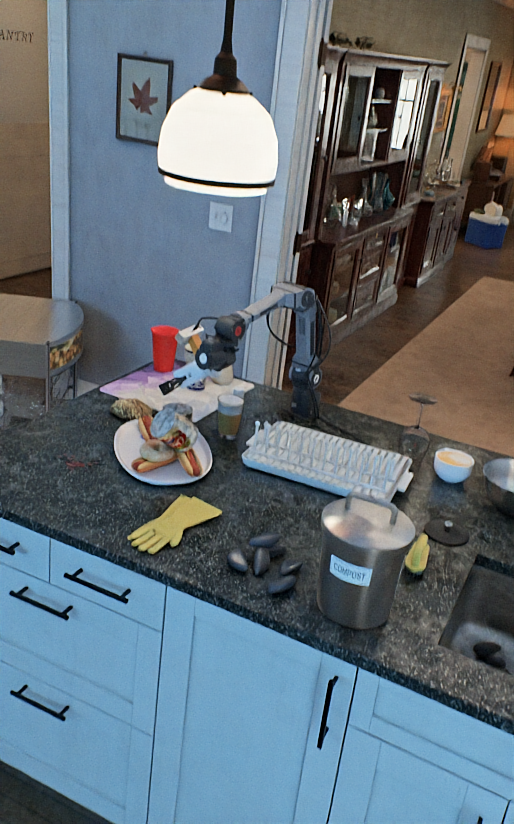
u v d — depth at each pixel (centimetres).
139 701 181.5
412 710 148.5
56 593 182.3
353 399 492.9
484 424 479.1
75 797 204.4
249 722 168.9
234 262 361.9
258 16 320.9
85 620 180.9
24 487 184.2
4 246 632.1
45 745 204.4
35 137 630.2
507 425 481.5
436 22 744.4
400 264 691.3
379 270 638.8
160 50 344.5
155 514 179.4
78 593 178.9
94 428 215.4
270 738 167.6
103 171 377.5
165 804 189.1
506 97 1118.9
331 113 499.6
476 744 144.5
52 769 205.5
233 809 180.1
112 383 244.0
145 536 169.0
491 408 503.8
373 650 146.1
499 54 1013.5
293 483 199.4
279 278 356.1
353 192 661.5
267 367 372.9
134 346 404.1
